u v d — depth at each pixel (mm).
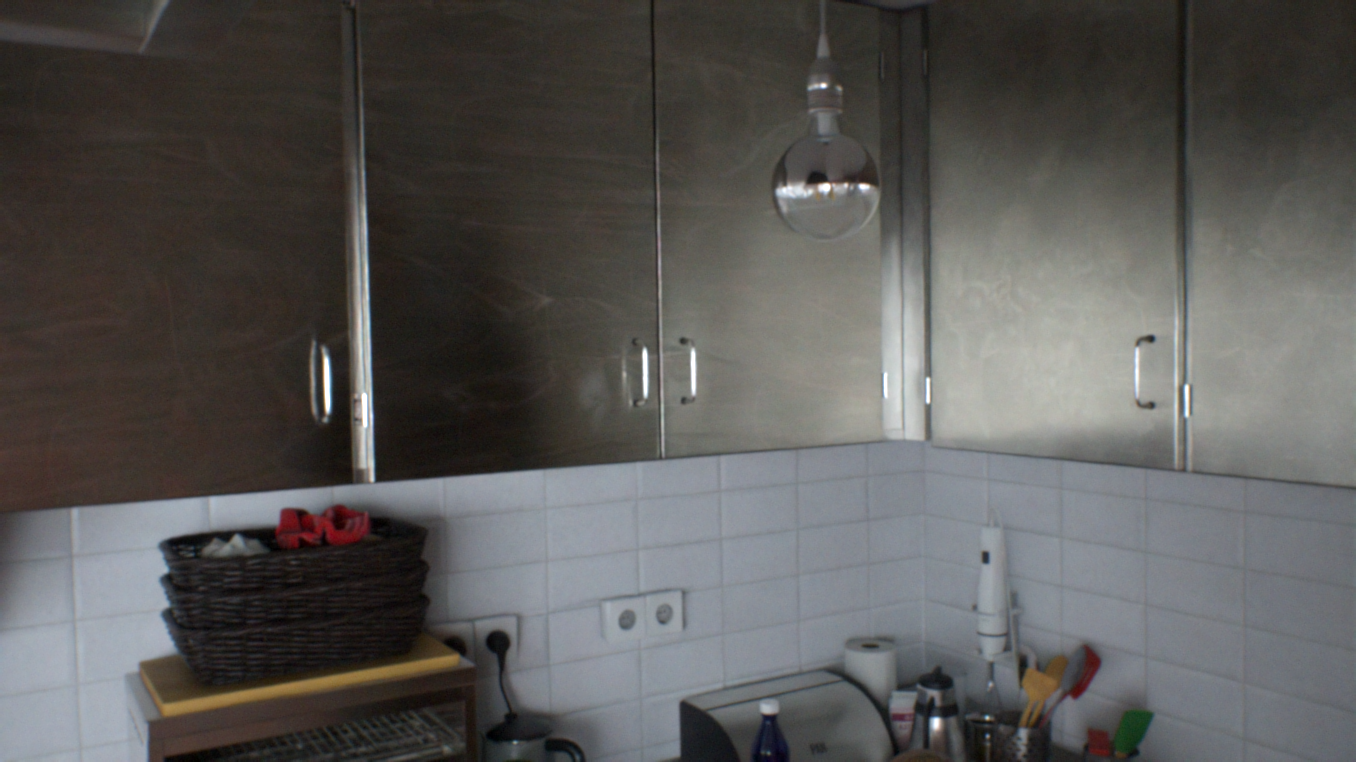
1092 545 2299
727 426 2036
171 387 1560
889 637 2674
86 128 1498
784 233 2089
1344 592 1872
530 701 2202
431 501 2088
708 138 1998
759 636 2479
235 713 1609
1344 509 1867
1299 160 1573
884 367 2249
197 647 1614
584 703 2263
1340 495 1871
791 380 2107
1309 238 1565
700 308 1999
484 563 2145
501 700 2171
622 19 1903
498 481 2155
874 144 2193
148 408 1546
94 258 1507
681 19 1962
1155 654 2182
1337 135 1527
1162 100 1750
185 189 1562
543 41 1831
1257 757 2013
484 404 1796
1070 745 2364
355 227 1703
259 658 1661
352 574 1724
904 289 2262
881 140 2228
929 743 2119
